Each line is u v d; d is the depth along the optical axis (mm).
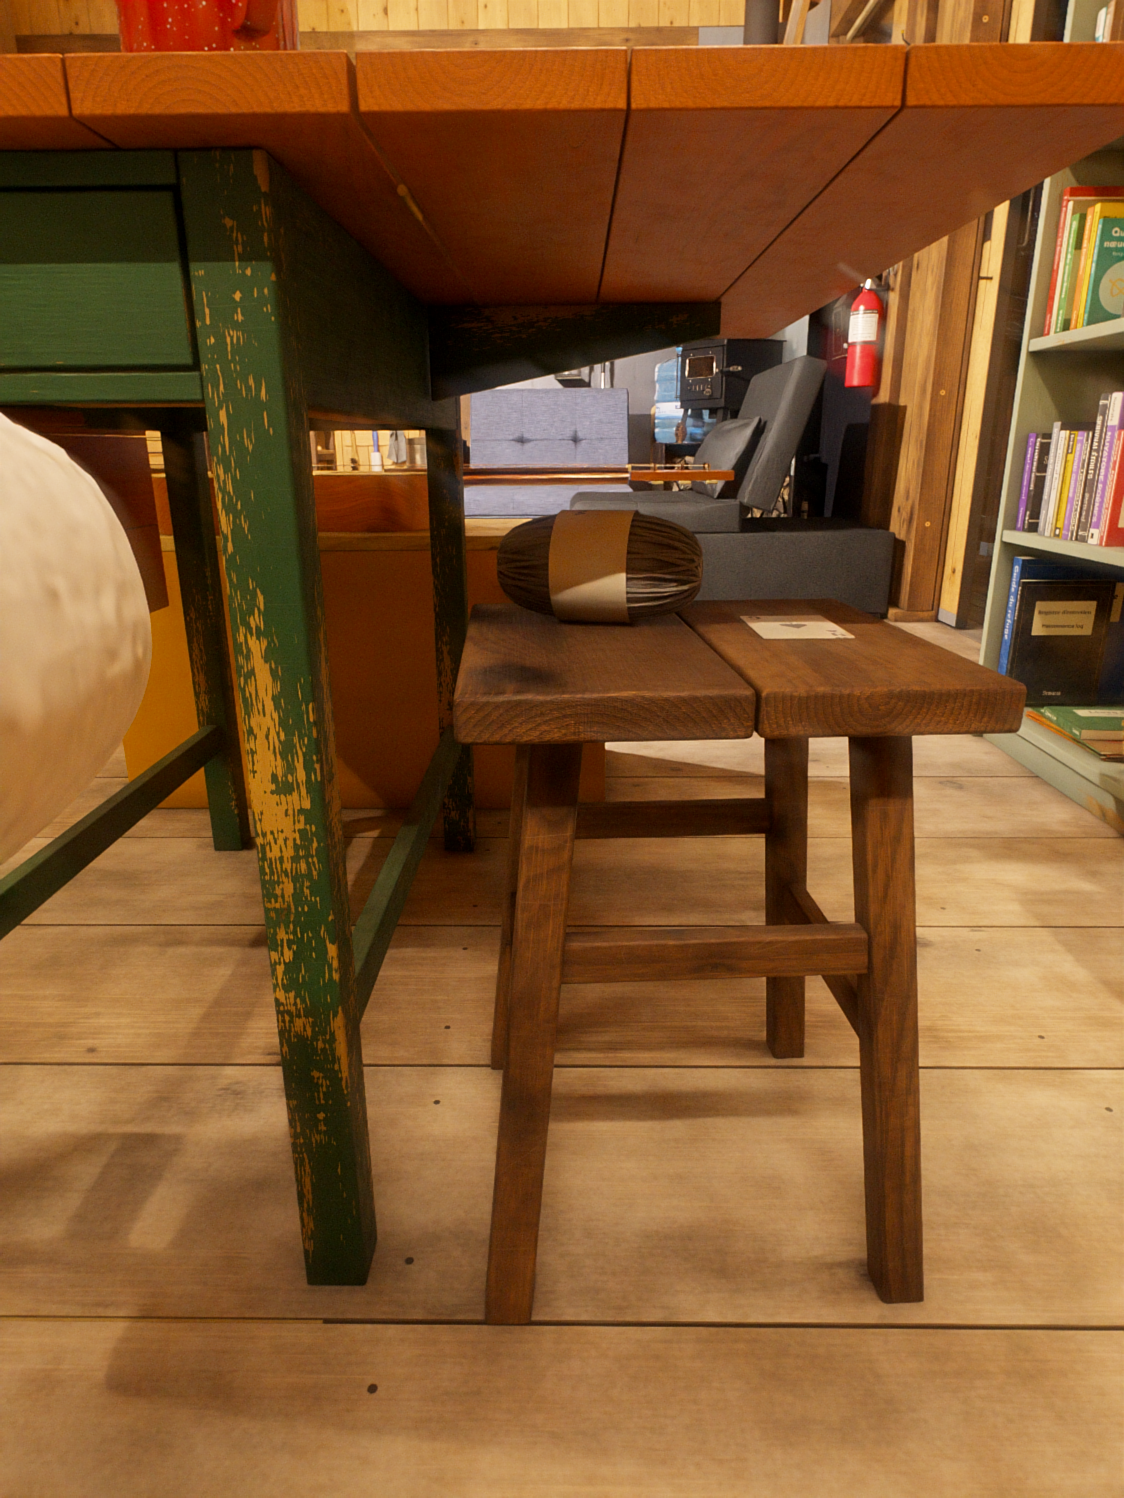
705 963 601
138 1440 573
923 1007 1009
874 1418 583
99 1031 977
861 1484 546
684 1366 617
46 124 422
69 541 204
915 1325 646
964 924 1184
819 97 406
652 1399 595
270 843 567
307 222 535
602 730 513
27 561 187
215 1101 871
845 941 601
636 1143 815
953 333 2937
